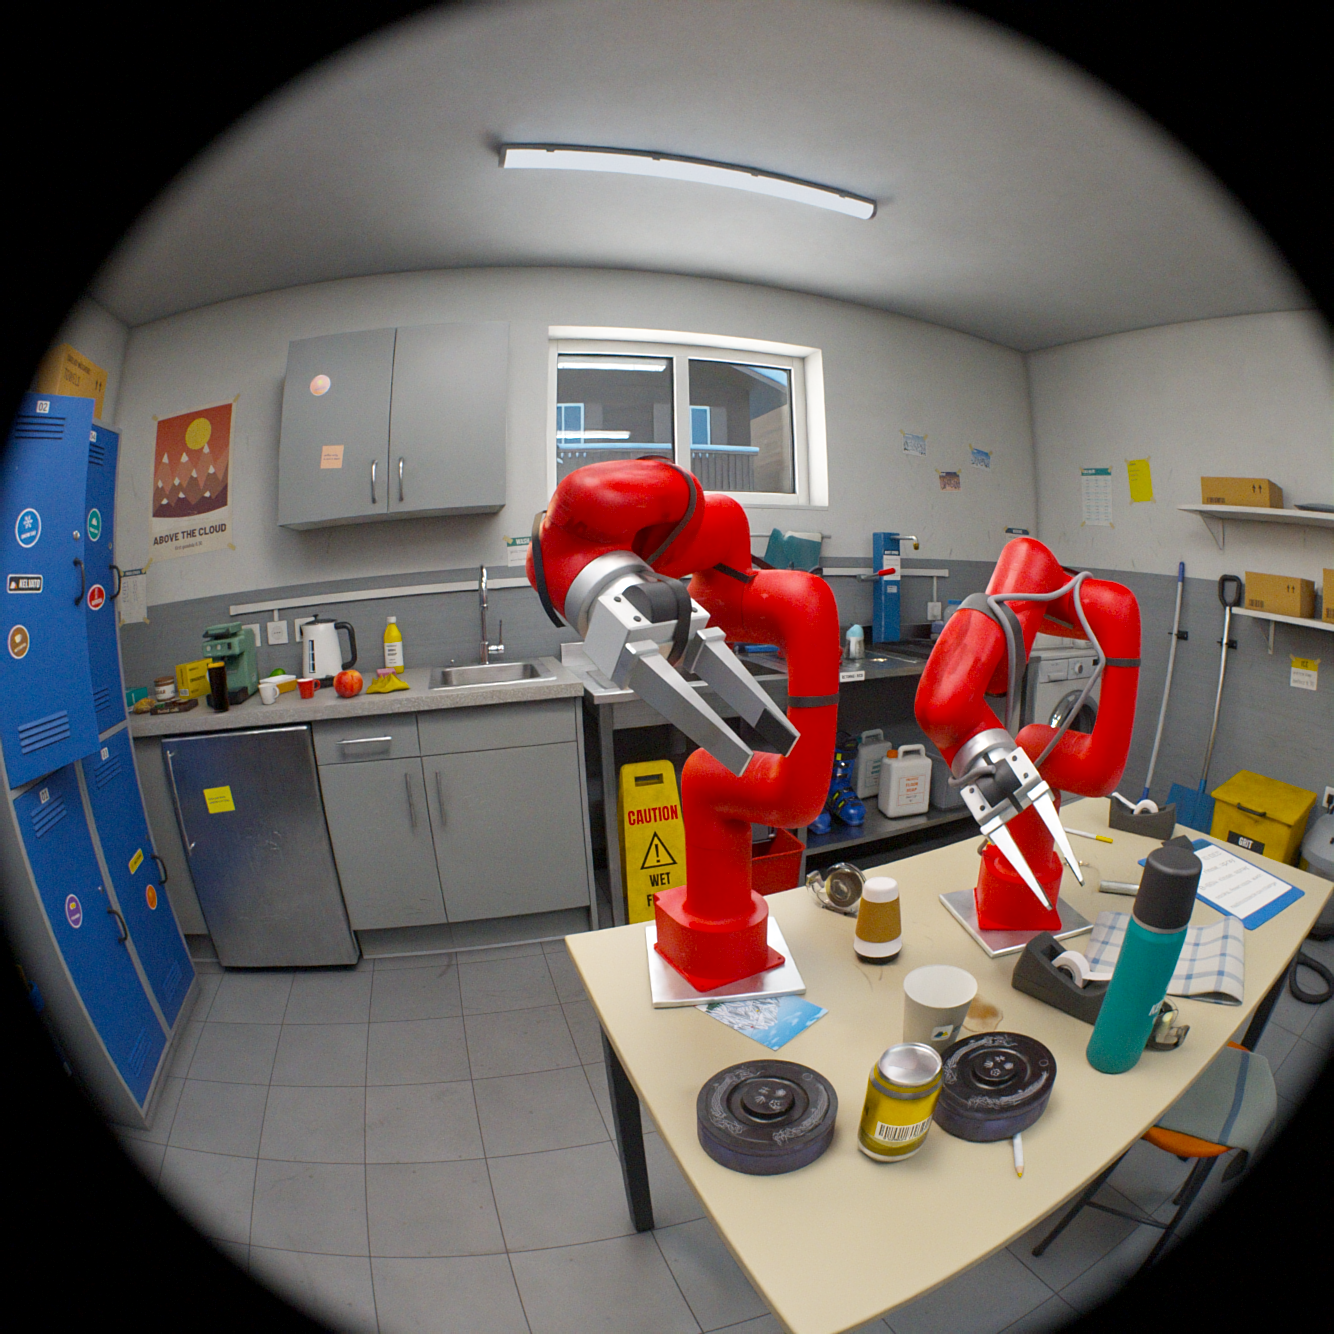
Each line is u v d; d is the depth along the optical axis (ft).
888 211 5.796
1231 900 2.582
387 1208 3.193
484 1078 4.866
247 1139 3.424
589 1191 3.692
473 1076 4.874
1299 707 6.125
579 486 1.653
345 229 5.209
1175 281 5.577
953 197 5.200
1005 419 10.327
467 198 5.224
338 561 7.286
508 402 7.659
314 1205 2.998
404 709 6.004
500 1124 4.321
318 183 4.072
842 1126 1.757
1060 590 2.391
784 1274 1.183
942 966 2.151
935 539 10.151
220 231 4.177
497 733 6.490
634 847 7.497
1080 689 9.409
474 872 6.630
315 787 5.798
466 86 3.223
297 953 5.918
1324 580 5.006
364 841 6.169
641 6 2.492
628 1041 2.250
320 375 5.903
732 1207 1.450
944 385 9.772
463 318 7.218
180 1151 2.945
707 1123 1.668
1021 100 3.106
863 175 5.045
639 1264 3.023
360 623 7.519
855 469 9.453
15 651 2.555
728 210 6.073
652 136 4.448
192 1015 4.770
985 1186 1.382
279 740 5.590
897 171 4.859
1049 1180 1.328
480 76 3.124
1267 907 2.404
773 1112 1.676
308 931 5.939
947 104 3.481
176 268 4.471
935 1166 1.513
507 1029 5.595
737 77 3.482
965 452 10.112
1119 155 3.393
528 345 7.587
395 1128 4.065
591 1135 4.292
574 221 6.170
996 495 10.479
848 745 8.641
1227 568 7.189
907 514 9.891
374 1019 5.473
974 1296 2.401
